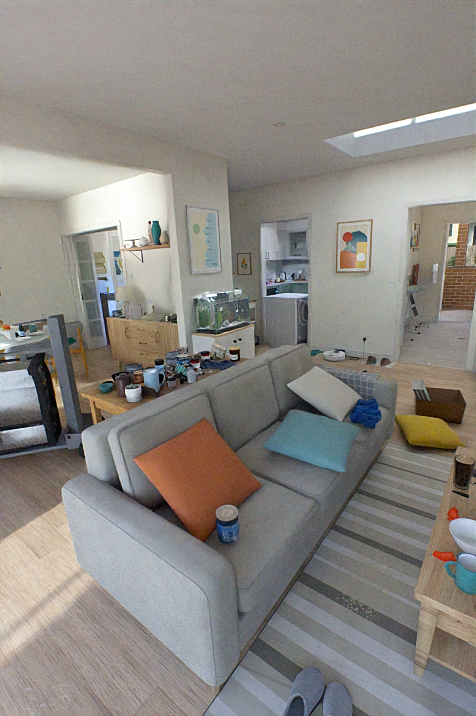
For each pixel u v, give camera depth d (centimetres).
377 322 492.2
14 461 279.8
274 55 193.8
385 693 118.1
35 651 137.3
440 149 388.5
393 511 205.4
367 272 483.8
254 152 375.5
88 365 545.9
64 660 133.8
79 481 150.1
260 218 565.8
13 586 167.2
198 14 157.3
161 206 436.2
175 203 343.7
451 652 118.1
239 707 116.6
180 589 104.4
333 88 236.2
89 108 247.8
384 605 149.6
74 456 283.9
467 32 176.5
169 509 152.8
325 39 180.5
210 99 245.1
